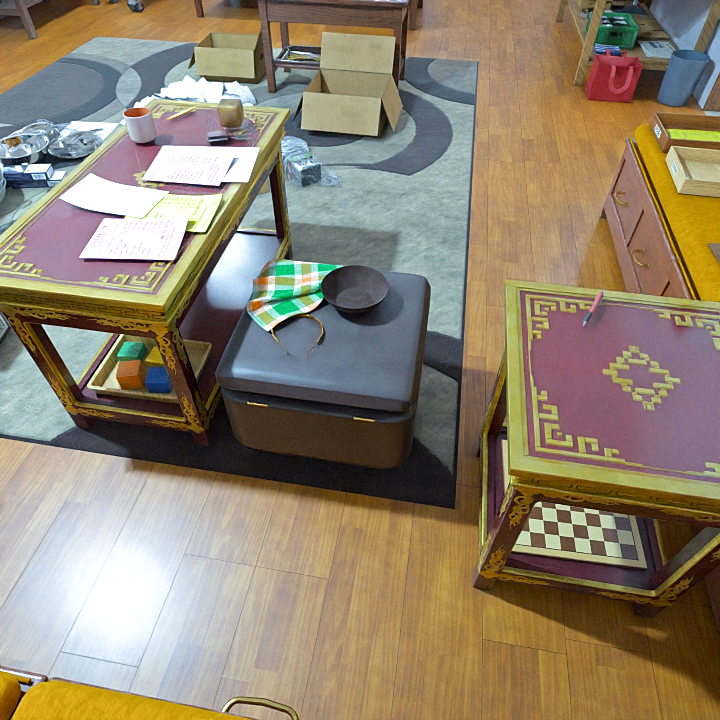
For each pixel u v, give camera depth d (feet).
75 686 2.631
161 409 5.047
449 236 7.736
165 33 14.208
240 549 4.542
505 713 3.745
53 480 4.982
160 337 4.124
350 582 4.359
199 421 4.913
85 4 16.076
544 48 13.600
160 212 4.475
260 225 7.896
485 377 5.904
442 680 3.882
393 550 4.546
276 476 5.007
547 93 11.547
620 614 4.204
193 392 4.668
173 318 4.107
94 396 5.181
